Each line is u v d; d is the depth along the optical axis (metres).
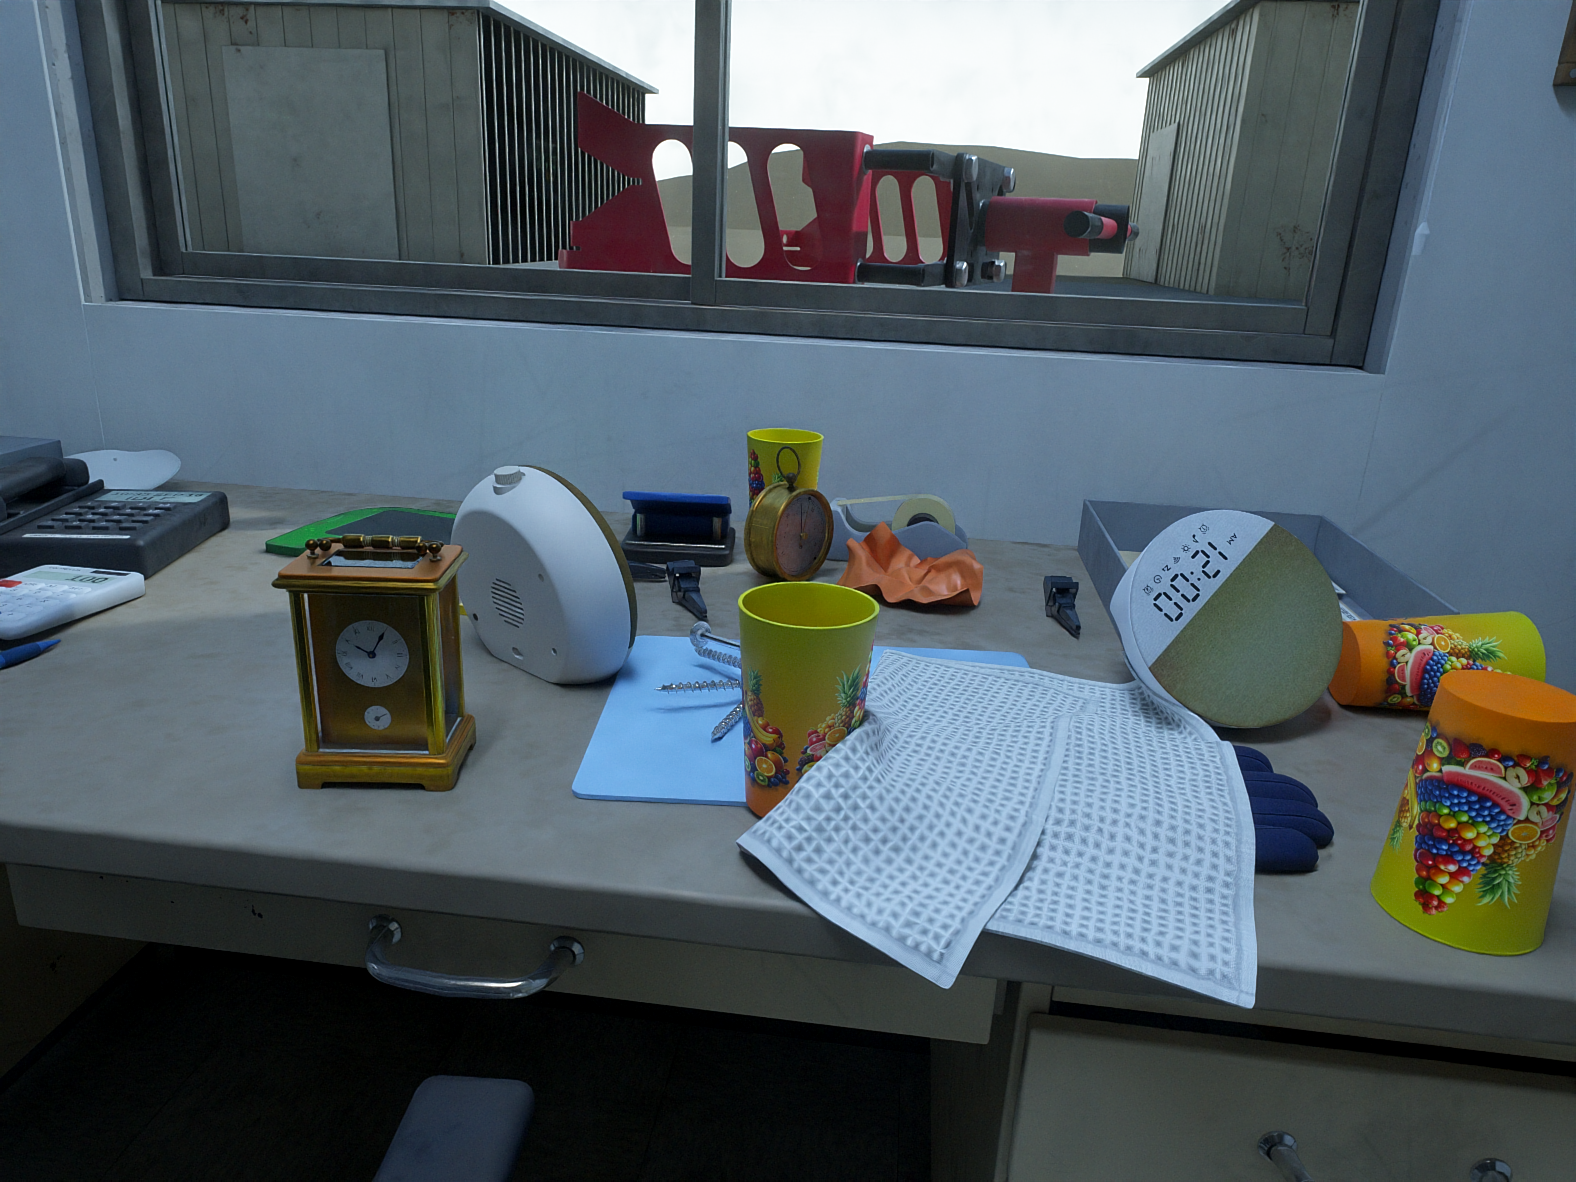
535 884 0.576
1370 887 0.598
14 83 1.237
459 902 0.586
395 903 0.592
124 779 0.655
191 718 0.736
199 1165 1.274
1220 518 0.794
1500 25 1.037
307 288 1.331
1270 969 0.536
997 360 1.194
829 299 1.262
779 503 1.026
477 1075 1.425
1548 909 0.551
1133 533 1.207
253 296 1.343
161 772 0.665
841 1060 1.477
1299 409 1.170
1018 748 0.672
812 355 1.218
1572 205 1.077
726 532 1.152
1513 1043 0.576
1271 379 1.164
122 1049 1.442
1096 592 1.081
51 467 1.078
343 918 0.637
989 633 0.957
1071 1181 0.619
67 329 1.323
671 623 0.948
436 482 1.324
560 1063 1.451
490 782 0.670
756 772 0.628
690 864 0.593
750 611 0.637
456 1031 1.500
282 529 1.173
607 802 0.652
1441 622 0.812
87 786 0.645
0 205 1.284
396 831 0.612
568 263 1.736
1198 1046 0.584
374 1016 1.521
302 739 0.713
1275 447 1.185
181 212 1.372
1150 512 1.197
